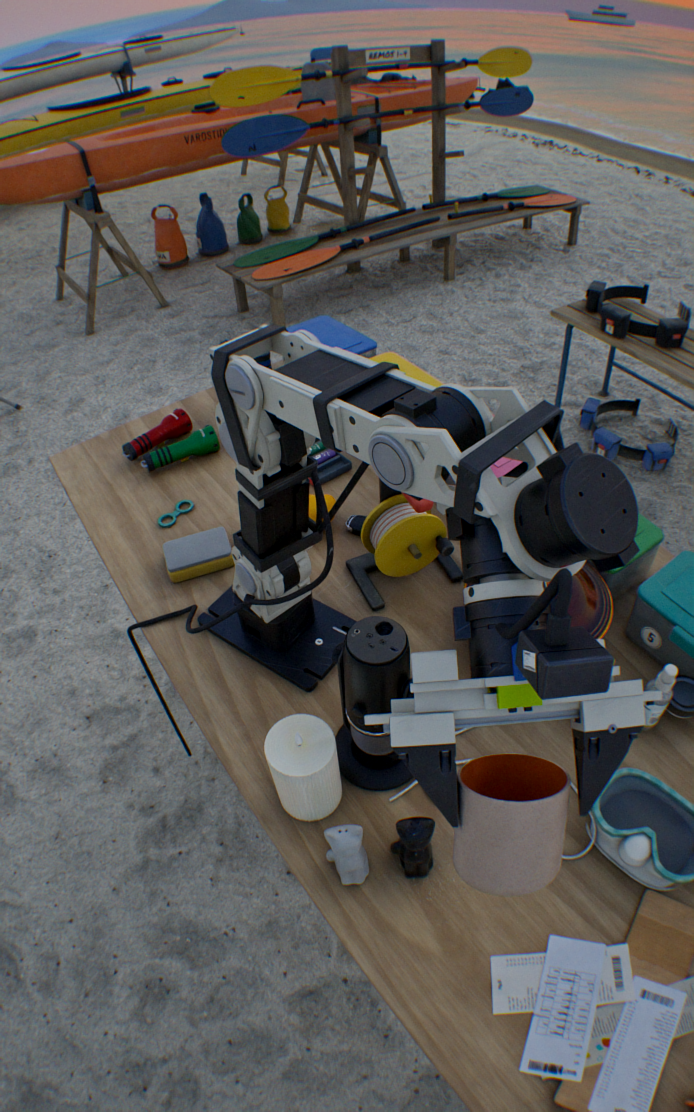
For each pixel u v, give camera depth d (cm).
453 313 320.5
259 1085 106.0
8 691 177.8
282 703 85.3
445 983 59.3
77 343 332.0
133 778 157.3
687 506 211.2
